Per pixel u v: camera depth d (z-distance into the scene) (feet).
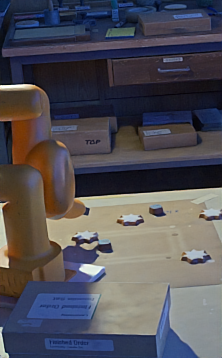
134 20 13.502
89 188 14.464
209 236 7.178
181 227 7.361
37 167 6.738
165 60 12.913
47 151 6.696
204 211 7.539
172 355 5.701
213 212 7.500
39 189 6.254
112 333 5.389
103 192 14.278
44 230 6.394
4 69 14.918
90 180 14.764
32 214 6.281
